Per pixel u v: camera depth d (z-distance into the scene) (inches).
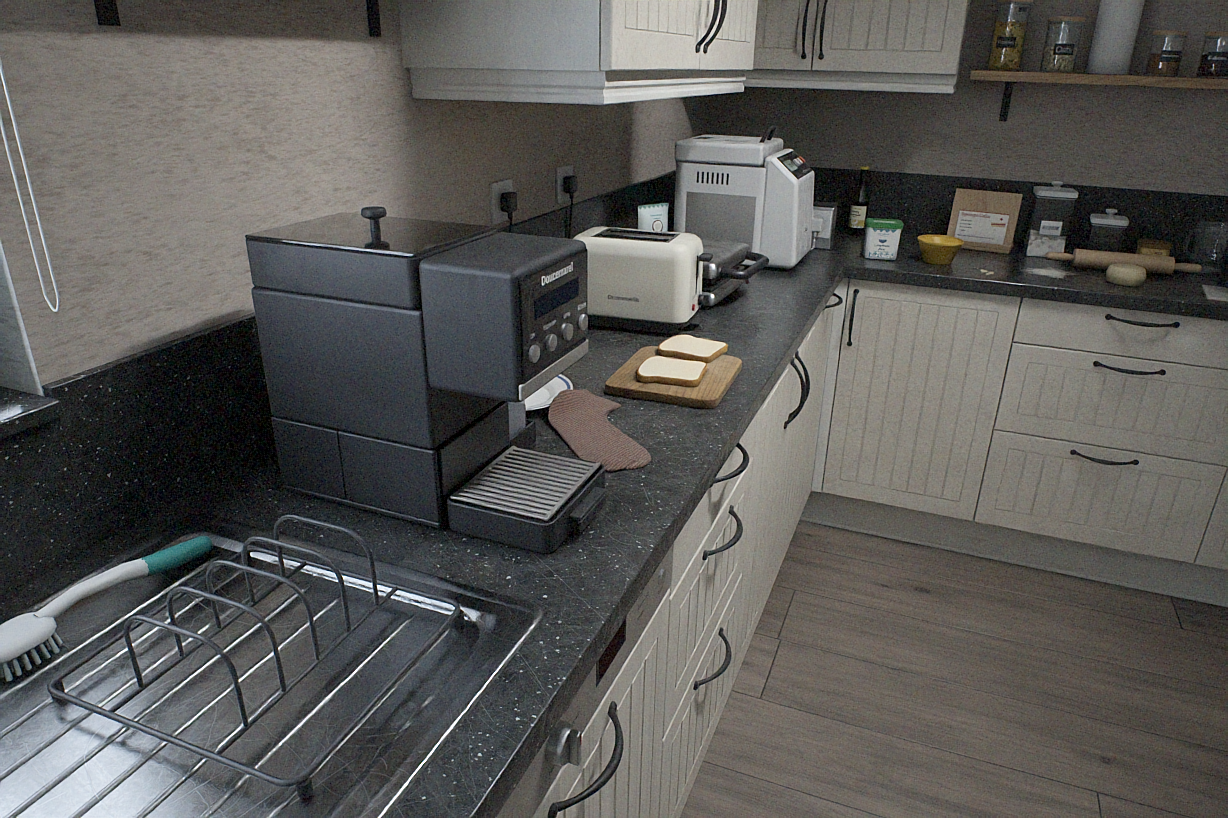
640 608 40.17
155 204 37.83
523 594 34.43
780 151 89.51
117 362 36.88
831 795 68.46
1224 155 94.61
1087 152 99.82
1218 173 95.48
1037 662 84.23
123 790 24.92
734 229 88.29
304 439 39.70
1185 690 80.49
